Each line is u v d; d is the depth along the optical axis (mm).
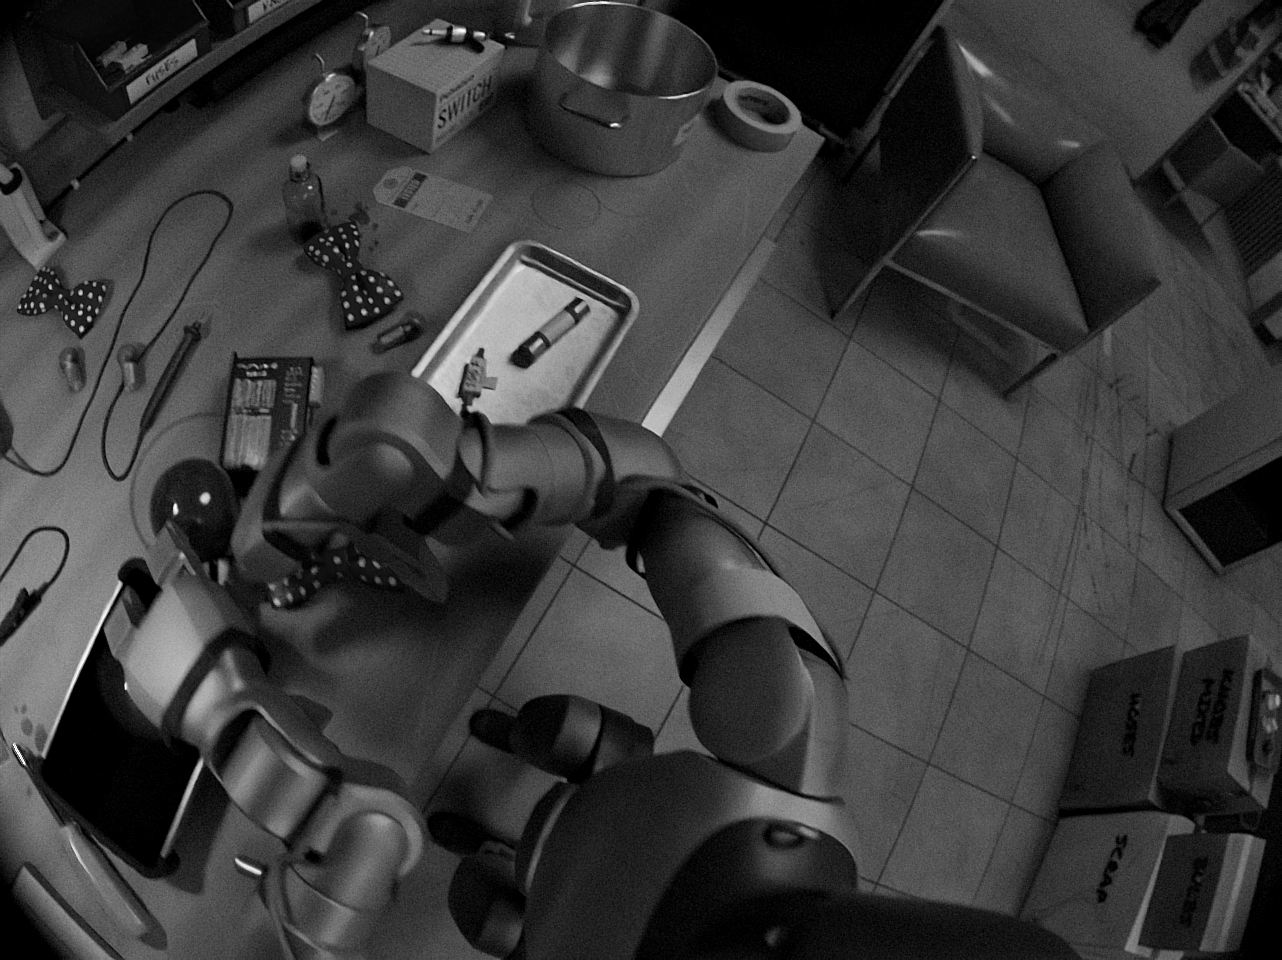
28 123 445
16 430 442
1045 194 1832
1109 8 2403
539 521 388
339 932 252
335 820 264
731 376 1790
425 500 335
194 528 403
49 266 506
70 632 404
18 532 413
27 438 444
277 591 463
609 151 700
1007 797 1528
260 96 662
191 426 505
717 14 1979
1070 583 1862
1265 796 1081
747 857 283
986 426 1995
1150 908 1042
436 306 616
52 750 337
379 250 623
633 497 443
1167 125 2701
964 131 1386
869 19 1757
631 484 425
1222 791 1129
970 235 1618
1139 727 1436
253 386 504
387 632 495
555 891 333
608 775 420
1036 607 1788
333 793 257
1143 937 1003
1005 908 1393
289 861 250
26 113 433
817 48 1928
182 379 517
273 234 597
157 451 487
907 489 1810
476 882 645
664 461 451
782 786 322
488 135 719
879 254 1744
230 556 437
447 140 697
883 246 1703
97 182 558
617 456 420
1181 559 2088
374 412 308
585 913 297
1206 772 1130
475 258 648
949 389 2006
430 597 415
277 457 372
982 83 1667
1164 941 935
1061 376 2221
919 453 1871
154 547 337
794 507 1689
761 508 1663
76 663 397
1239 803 1120
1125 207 1564
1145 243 1494
